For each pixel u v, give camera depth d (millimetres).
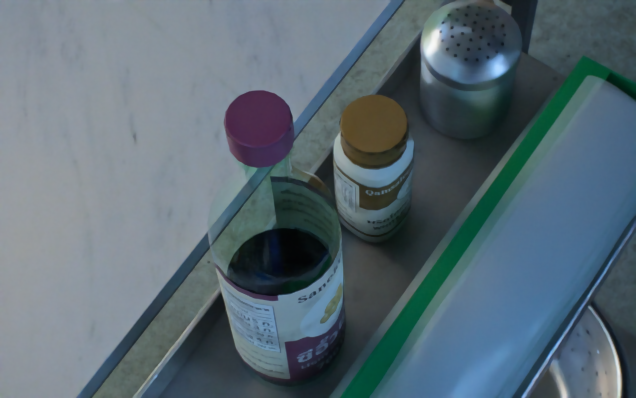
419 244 914
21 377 1349
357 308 894
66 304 1384
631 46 2395
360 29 1525
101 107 1490
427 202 928
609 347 1128
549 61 2387
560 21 2425
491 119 931
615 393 1113
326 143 2327
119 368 2153
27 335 1370
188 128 1474
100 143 1469
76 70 1513
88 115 1486
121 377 2146
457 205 926
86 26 1540
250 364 842
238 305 754
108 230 1421
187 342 863
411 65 972
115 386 2140
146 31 1534
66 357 1357
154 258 1404
